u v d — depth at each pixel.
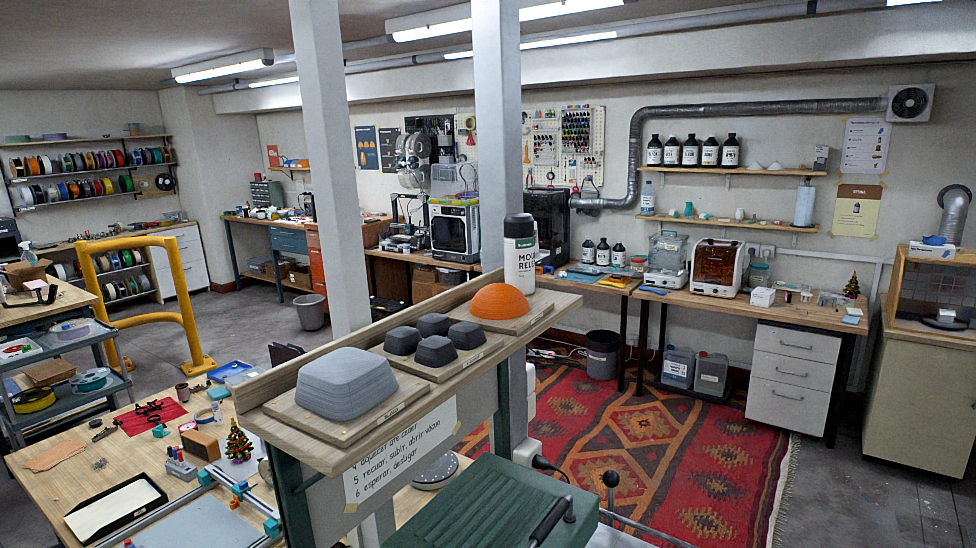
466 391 1.092
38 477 1.600
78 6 1.941
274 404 0.673
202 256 5.876
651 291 3.111
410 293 5.026
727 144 3.021
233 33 2.695
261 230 6.189
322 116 0.895
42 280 3.150
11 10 1.916
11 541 2.312
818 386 2.683
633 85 3.373
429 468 1.516
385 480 0.918
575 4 2.004
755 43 2.509
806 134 2.882
